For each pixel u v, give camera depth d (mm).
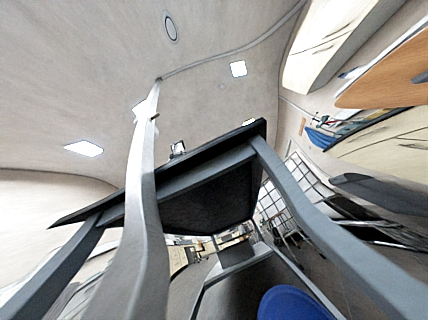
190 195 552
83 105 1424
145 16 1135
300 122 2279
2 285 1594
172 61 1413
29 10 1093
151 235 193
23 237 1685
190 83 1832
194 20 1228
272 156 339
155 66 1379
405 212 1515
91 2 1079
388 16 1240
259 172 495
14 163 1792
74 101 1389
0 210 1684
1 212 1682
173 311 1392
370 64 1198
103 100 1432
